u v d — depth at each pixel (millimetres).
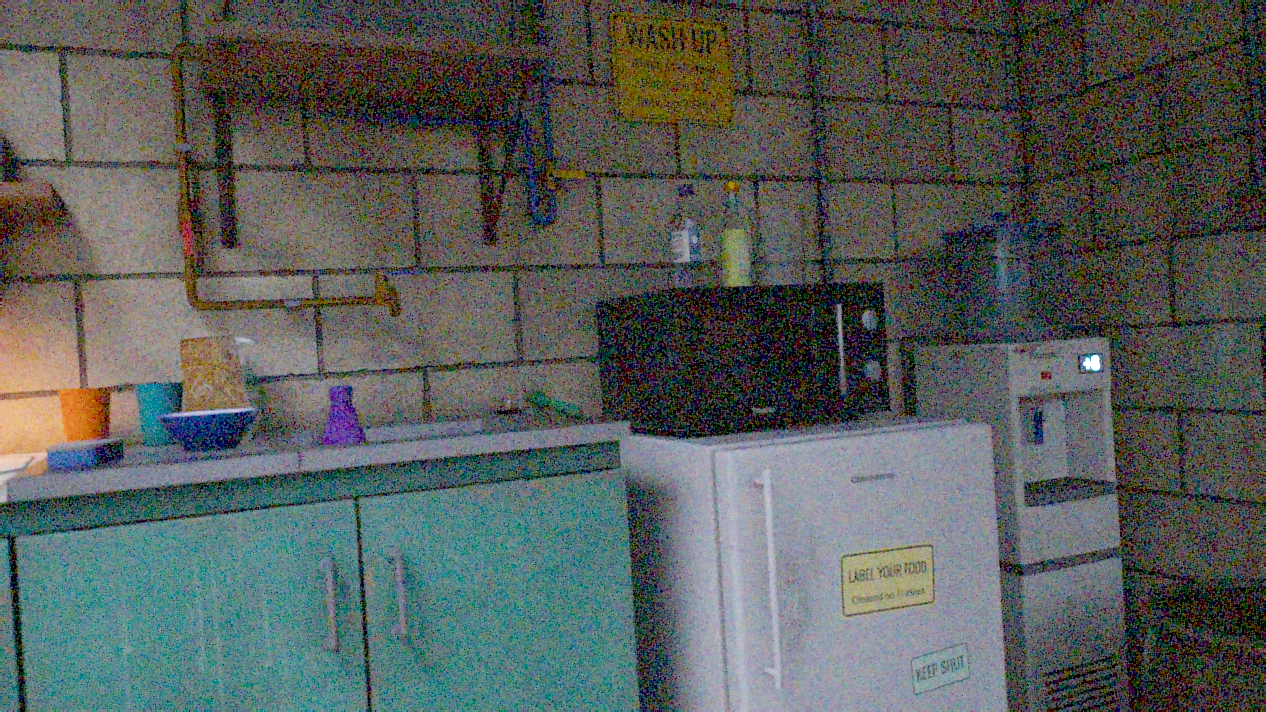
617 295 2107
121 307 1716
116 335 1712
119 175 1718
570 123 2068
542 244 2038
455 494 1445
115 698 1259
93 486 1248
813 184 2319
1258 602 1878
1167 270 2242
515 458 1505
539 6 2005
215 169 1782
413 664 1416
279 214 1826
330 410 1641
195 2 1773
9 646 1213
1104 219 2386
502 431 1493
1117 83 2330
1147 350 2301
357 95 1847
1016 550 2117
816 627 1571
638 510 1825
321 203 1858
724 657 1574
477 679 1455
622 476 1556
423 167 1939
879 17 2408
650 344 1792
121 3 1723
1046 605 2129
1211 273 2147
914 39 2451
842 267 2350
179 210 1717
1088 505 2186
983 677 1712
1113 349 2385
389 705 1401
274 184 1823
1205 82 2133
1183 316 2213
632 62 2123
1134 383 2338
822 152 2304
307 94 1819
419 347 1930
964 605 1697
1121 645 2221
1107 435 2223
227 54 1509
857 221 2370
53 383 1672
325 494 1389
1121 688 2219
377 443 1408
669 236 2160
